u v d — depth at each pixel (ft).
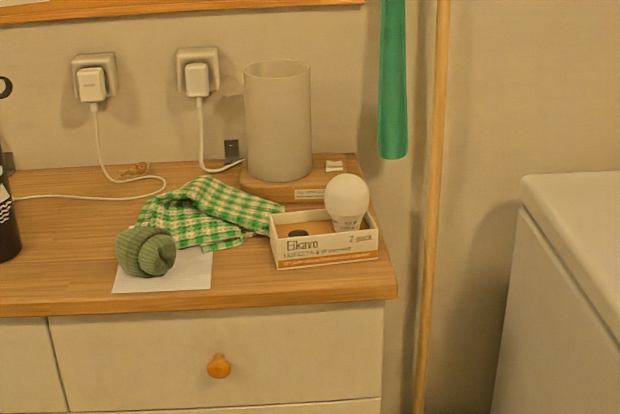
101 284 3.146
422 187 4.489
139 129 4.198
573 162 4.483
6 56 3.946
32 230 3.584
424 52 4.110
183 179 4.066
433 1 3.981
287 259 3.208
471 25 4.055
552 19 4.065
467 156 4.416
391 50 3.959
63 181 4.082
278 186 3.729
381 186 4.467
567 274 3.576
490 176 4.487
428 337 4.755
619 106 4.333
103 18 3.898
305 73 3.586
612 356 3.049
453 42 4.093
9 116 4.103
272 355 3.320
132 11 3.836
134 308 3.080
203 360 3.308
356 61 4.108
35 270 3.252
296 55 4.070
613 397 3.040
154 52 4.005
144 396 3.383
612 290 3.101
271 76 3.835
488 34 4.084
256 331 3.254
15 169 4.241
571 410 3.506
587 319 3.304
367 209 3.385
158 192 3.919
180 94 4.123
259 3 3.868
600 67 4.213
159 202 3.442
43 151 4.214
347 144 4.330
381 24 3.873
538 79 4.224
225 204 3.524
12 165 4.228
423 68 4.151
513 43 4.117
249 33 3.996
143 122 4.181
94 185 4.026
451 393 5.256
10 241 3.291
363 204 3.195
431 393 5.241
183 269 3.240
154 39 3.972
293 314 3.226
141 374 3.323
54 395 3.351
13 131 4.145
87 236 3.522
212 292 3.083
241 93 4.147
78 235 3.532
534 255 3.981
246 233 3.477
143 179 4.079
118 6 3.833
